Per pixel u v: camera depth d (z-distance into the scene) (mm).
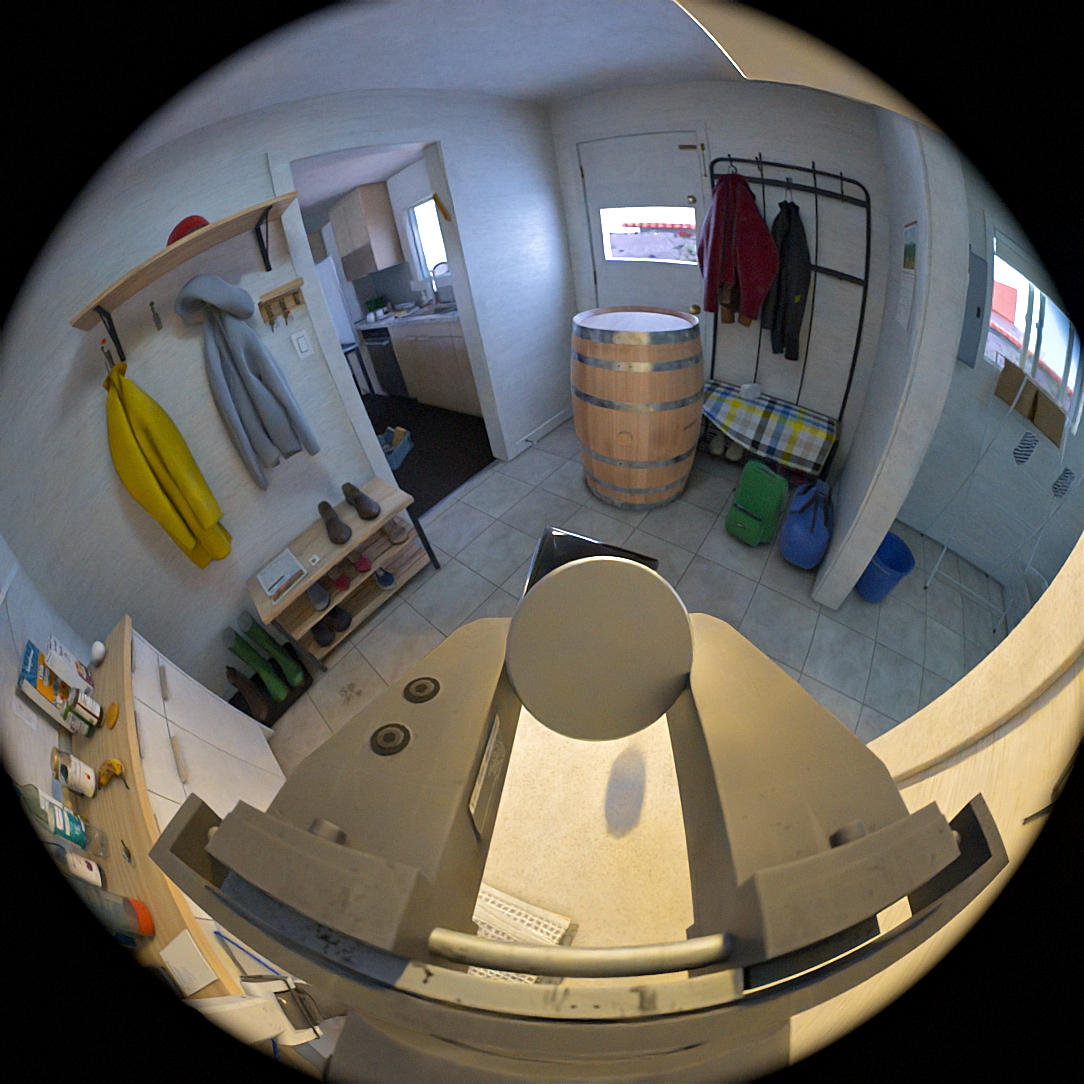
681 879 290
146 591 942
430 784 52
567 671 74
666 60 501
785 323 1410
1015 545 878
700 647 80
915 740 236
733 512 1634
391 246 2742
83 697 348
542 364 2327
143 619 944
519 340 2082
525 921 266
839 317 1251
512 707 89
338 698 1406
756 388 1768
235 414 979
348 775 52
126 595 857
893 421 775
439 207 1322
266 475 1289
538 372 2332
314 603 1419
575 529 1927
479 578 1787
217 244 664
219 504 1152
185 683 849
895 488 868
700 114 840
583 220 1776
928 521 1430
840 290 1147
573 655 74
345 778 52
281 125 481
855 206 749
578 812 375
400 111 770
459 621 1627
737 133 832
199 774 580
